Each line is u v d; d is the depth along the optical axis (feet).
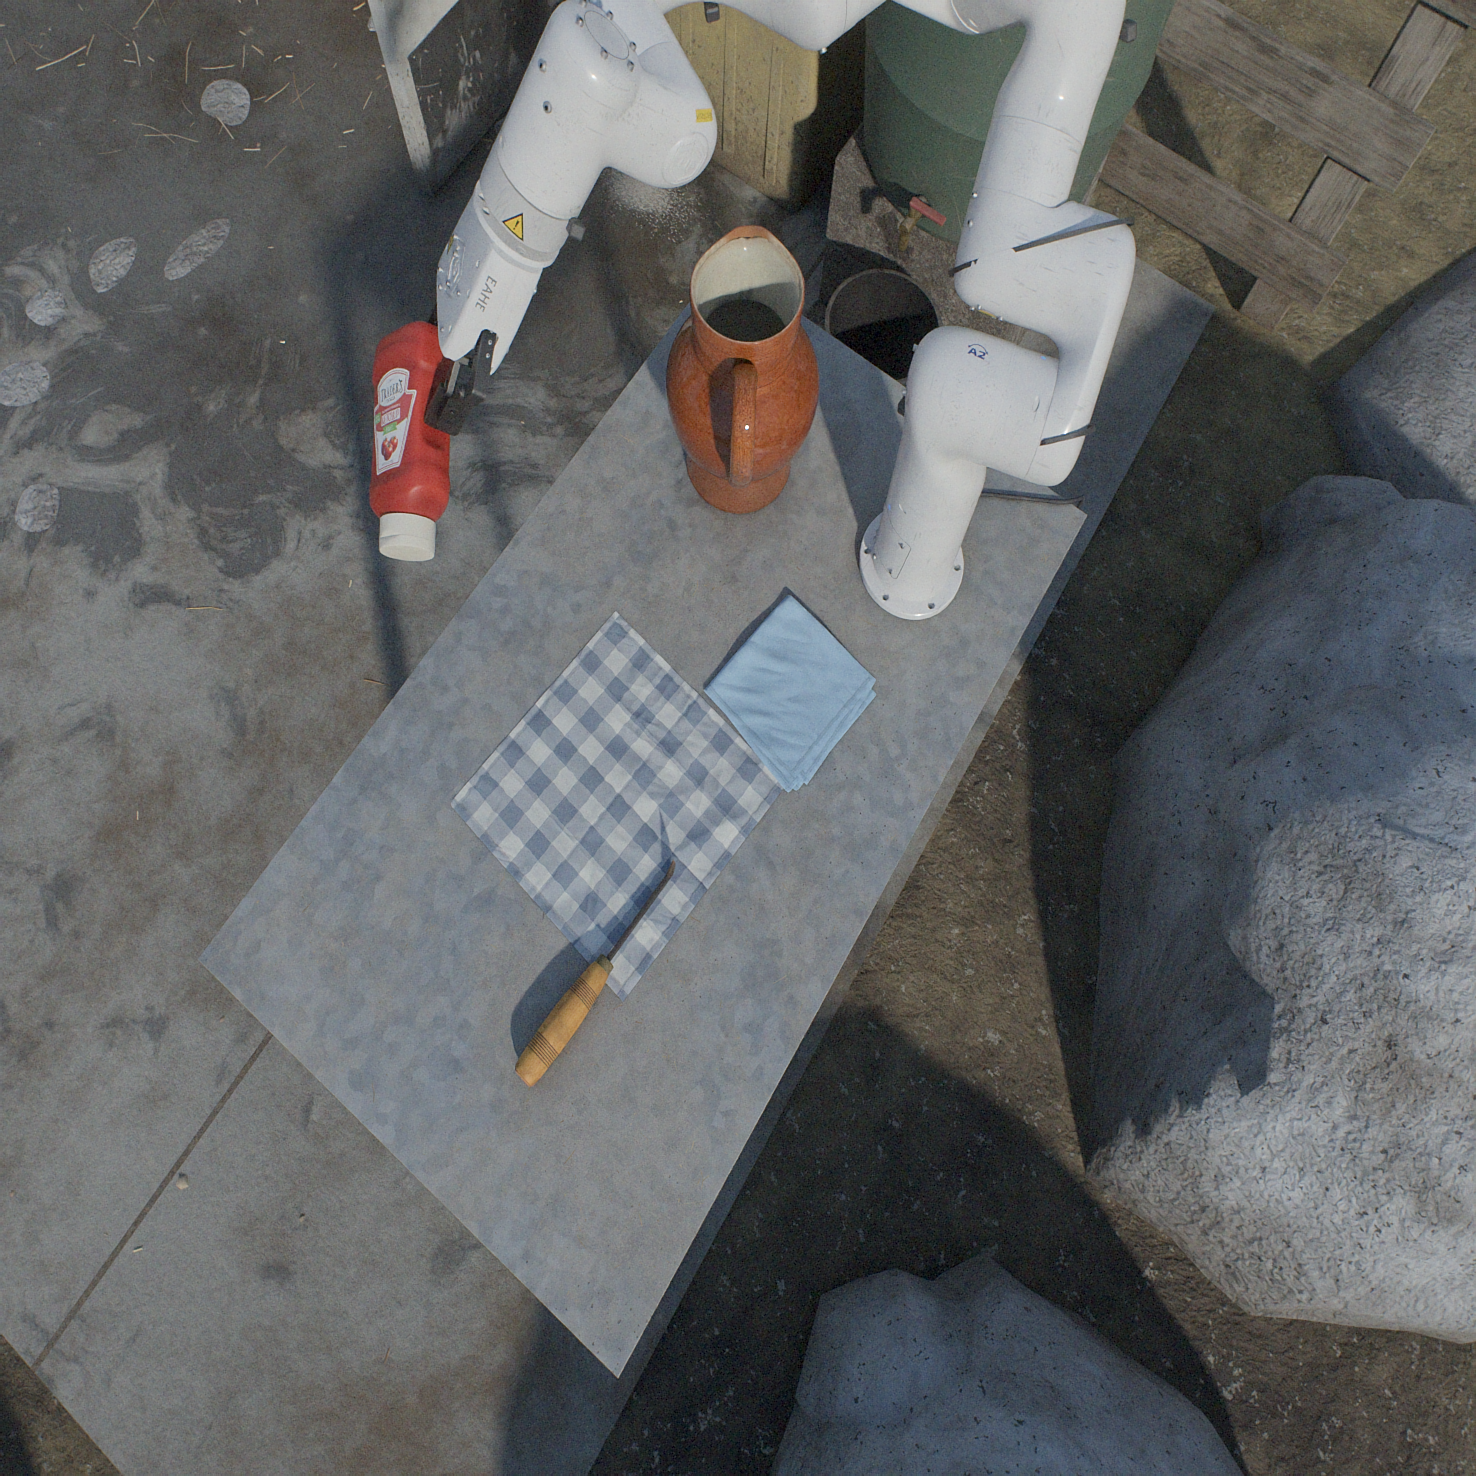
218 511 7.698
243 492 7.754
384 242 8.529
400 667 7.338
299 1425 5.858
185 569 7.540
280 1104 6.396
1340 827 5.105
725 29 7.817
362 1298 6.069
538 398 8.084
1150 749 6.699
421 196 8.691
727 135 8.537
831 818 3.678
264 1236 6.160
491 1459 5.829
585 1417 5.906
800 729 3.766
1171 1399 5.537
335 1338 6.000
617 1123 3.337
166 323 8.220
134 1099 6.384
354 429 7.952
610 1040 3.418
